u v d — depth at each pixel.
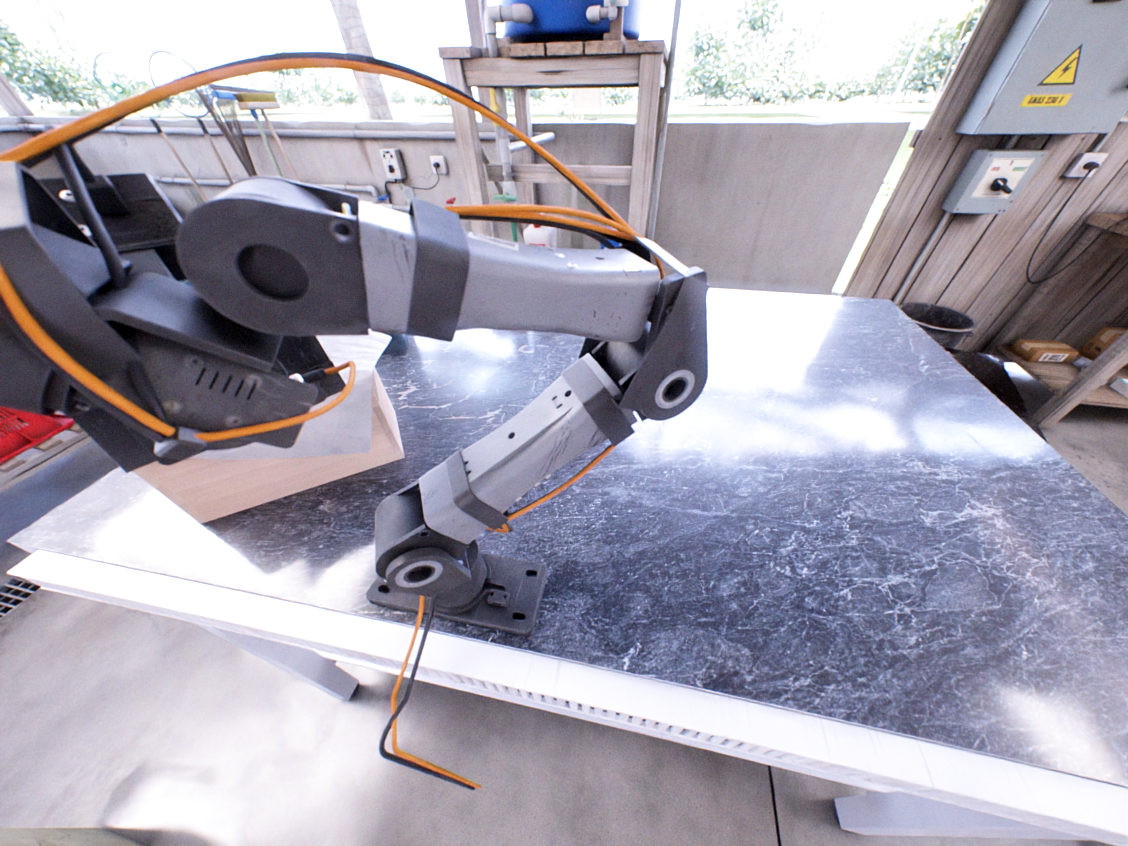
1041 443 0.579
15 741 0.999
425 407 0.657
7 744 0.995
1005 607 0.395
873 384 0.700
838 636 0.374
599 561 0.436
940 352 0.784
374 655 0.369
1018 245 1.892
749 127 1.825
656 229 2.208
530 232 1.922
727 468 0.544
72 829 0.821
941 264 2.011
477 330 0.875
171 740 0.994
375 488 0.521
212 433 0.177
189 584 0.423
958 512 0.485
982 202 1.731
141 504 0.503
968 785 0.297
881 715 0.327
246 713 1.035
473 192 1.542
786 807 0.891
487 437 0.328
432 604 0.353
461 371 0.743
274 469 0.481
